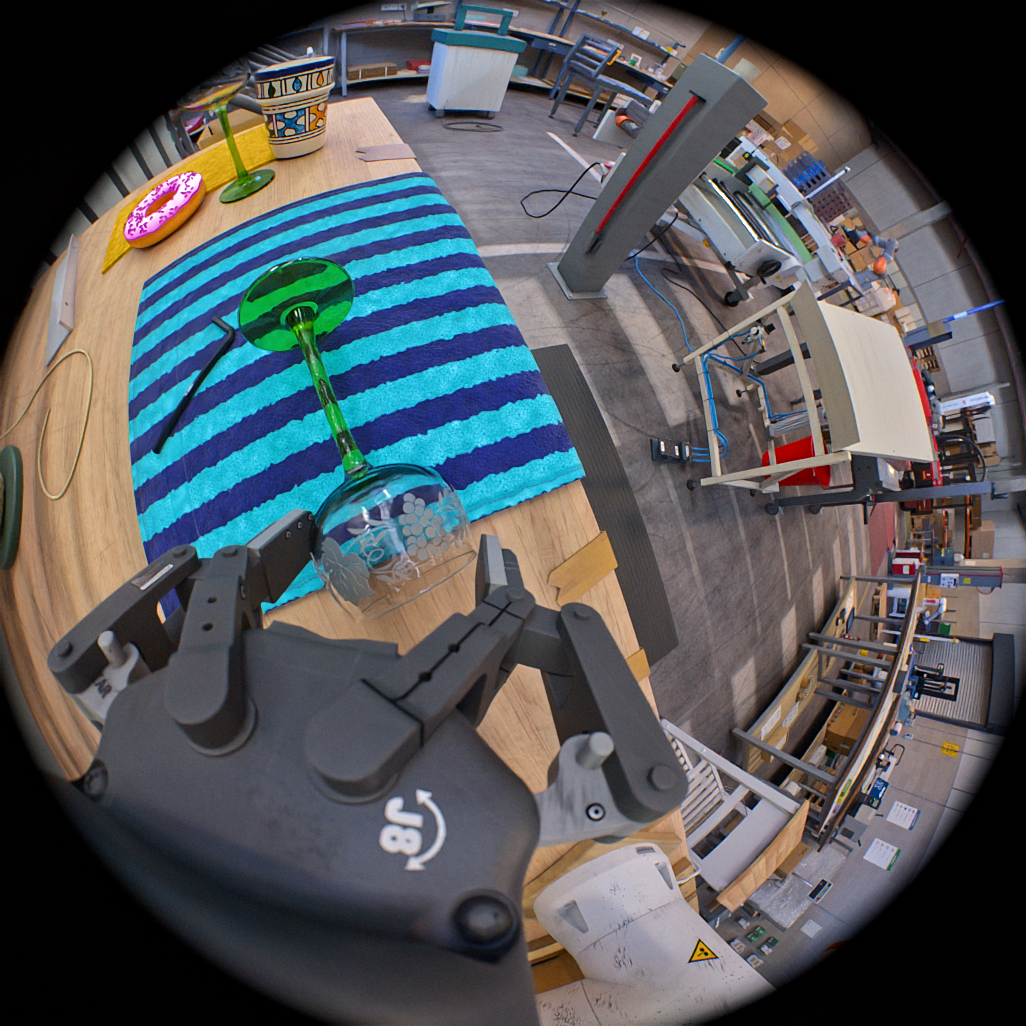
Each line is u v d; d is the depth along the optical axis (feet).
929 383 1.511
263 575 0.260
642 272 4.551
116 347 0.303
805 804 1.382
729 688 4.665
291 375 0.466
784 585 5.248
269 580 0.266
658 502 4.233
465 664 0.170
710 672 4.493
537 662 0.270
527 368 0.588
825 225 5.782
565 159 4.422
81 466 0.279
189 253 0.350
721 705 4.607
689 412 4.534
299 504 0.470
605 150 4.947
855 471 2.987
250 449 0.443
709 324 4.967
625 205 2.321
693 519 4.422
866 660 3.586
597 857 0.554
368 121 0.493
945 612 8.728
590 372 4.037
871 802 2.273
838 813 2.764
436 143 3.546
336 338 0.491
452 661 0.170
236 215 0.395
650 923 0.300
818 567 5.875
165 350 0.363
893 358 1.657
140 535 0.361
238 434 0.435
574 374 3.946
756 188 2.653
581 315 4.070
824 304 1.955
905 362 1.581
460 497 0.548
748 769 4.216
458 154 3.672
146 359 0.343
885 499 3.108
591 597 0.623
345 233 0.489
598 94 3.010
